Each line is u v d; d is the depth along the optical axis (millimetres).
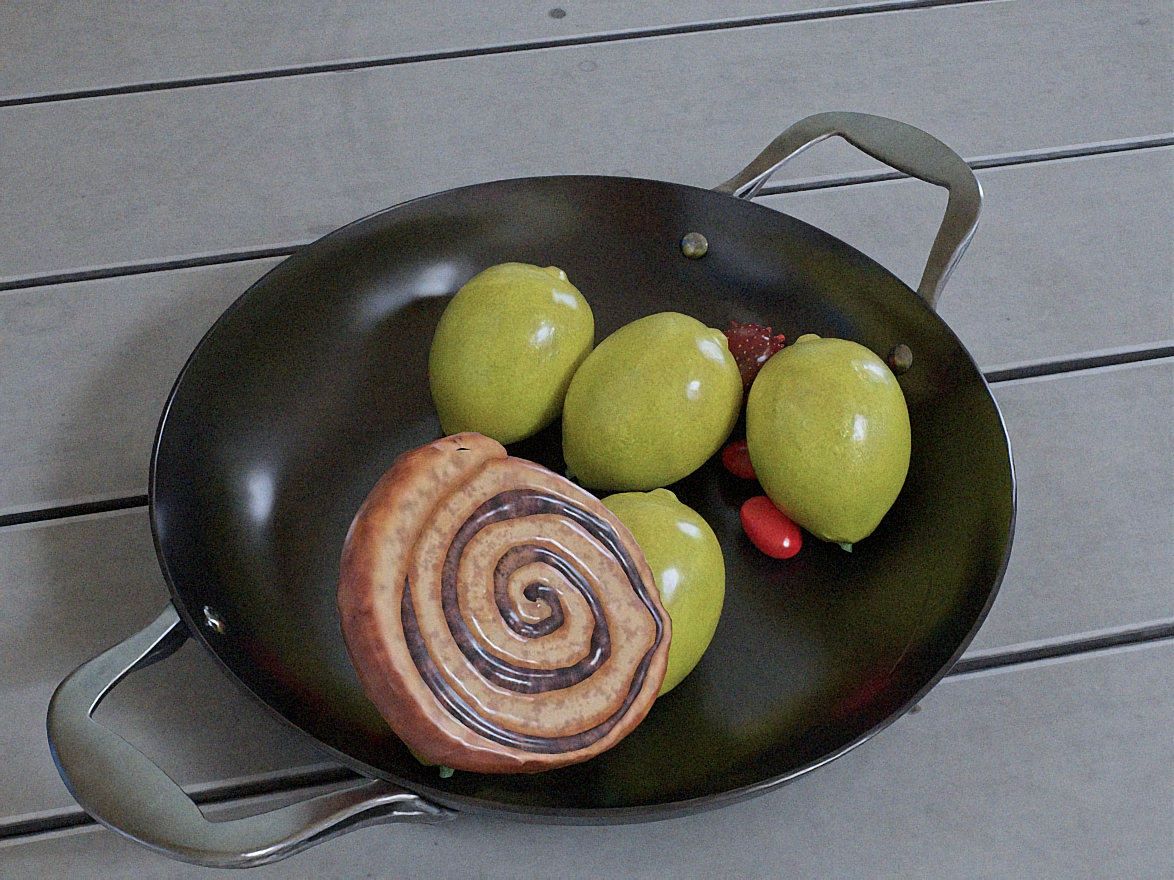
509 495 514
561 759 497
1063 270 749
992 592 550
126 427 675
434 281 696
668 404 609
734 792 498
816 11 888
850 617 606
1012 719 586
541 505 518
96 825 553
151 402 684
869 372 604
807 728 564
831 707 570
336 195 777
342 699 573
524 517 514
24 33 863
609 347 625
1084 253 757
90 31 865
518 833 553
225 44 859
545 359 629
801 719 570
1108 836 555
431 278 695
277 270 654
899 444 605
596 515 526
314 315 669
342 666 588
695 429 615
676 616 551
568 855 548
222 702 586
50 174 785
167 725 579
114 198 774
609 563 524
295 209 770
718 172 794
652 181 695
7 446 667
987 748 578
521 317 626
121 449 666
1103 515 651
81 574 623
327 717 559
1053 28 881
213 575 586
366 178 786
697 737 573
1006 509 578
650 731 576
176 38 862
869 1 895
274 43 860
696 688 589
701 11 886
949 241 659
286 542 622
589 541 522
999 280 744
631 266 706
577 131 814
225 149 800
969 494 608
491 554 505
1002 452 596
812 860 548
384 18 877
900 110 829
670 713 582
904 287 652
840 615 608
